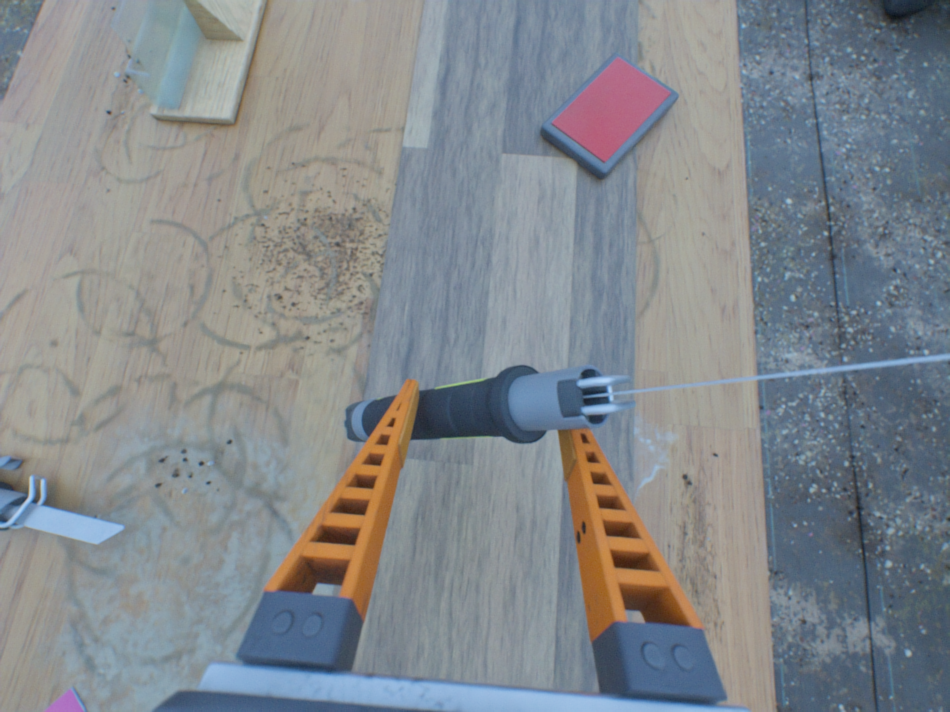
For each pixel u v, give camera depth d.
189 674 0.251
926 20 1.440
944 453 1.119
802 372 0.077
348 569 0.088
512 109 0.331
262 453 0.279
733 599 0.253
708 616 0.251
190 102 0.335
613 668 0.081
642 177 0.319
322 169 0.327
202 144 0.335
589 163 0.308
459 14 0.354
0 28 1.527
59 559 0.267
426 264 0.303
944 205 1.282
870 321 1.204
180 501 0.273
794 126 1.358
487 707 0.074
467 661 0.245
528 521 0.262
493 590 0.254
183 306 0.304
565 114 0.314
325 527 0.098
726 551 0.259
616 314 0.291
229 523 0.269
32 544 0.269
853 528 1.084
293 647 0.075
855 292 1.224
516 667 0.244
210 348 0.296
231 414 0.285
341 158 0.329
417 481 0.269
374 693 0.075
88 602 0.261
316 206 0.320
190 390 0.290
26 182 0.331
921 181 1.302
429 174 0.320
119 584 0.263
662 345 0.289
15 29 1.524
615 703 0.076
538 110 0.330
